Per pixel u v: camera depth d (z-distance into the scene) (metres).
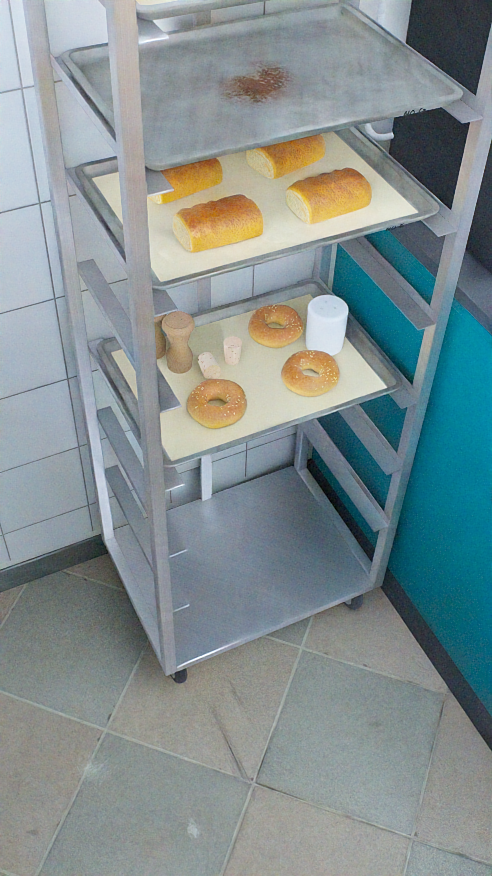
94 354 1.620
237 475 2.249
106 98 1.184
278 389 1.592
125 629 2.081
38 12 1.193
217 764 1.873
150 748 1.892
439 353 1.515
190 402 1.524
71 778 1.843
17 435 1.817
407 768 1.877
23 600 2.124
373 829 1.790
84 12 1.293
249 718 1.944
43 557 2.116
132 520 1.844
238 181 1.383
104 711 1.944
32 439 1.844
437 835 1.785
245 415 1.548
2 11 1.240
